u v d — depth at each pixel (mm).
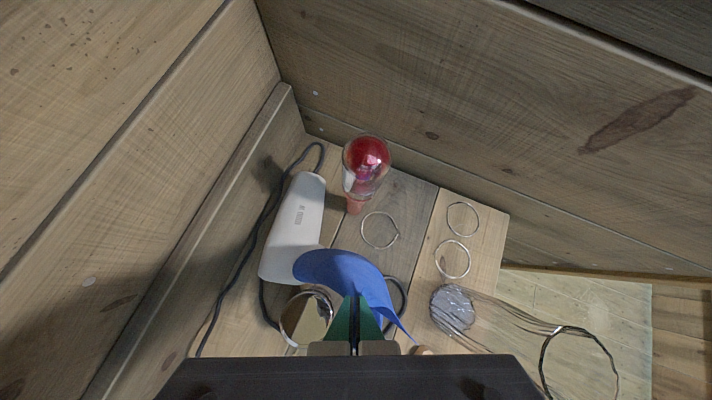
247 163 264
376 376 64
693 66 137
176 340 266
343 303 117
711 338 978
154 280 225
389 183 402
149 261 210
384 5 170
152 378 249
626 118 181
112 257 174
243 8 201
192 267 241
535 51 161
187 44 166
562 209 348
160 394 59
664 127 176
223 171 255
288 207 306
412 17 170
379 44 201
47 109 112
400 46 195
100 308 181
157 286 219
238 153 262
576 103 184
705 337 993
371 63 223
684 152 189
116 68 132
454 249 384
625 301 1213
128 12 127
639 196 256
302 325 273
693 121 165
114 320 198
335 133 385
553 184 293
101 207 153
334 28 203
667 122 172
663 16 123
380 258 366
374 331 100
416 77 219
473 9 151
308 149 395
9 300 127
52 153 120
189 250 230
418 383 63
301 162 394
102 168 145
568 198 310
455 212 401
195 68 179
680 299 1106
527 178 302
